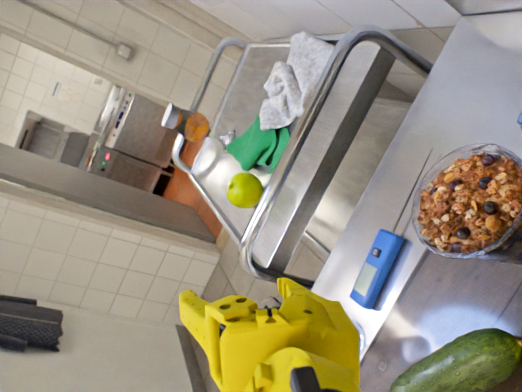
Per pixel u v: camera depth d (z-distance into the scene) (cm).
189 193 427.7
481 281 41.6
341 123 68.6
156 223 303.3
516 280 38.8
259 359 18.6
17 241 253.8
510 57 47.5
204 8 139.0
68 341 247.0
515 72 46.3
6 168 268.7
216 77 261.9
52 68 487.6
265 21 117.3
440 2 60.1
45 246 260.9
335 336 18.6
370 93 68.6
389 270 51.9
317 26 98.9
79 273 274.8
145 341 280.2
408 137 57.2
